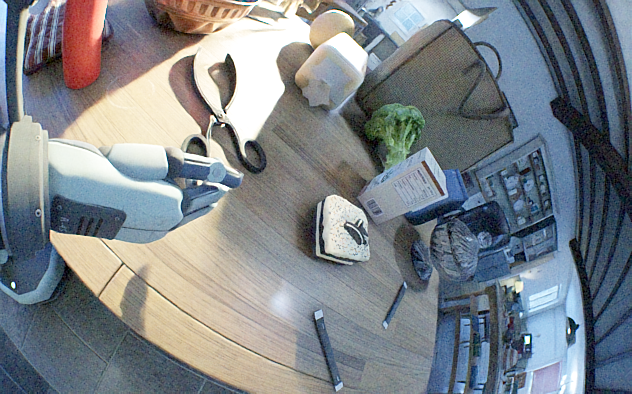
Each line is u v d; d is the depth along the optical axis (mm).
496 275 3360
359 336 255
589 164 1247
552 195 2125
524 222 2678
